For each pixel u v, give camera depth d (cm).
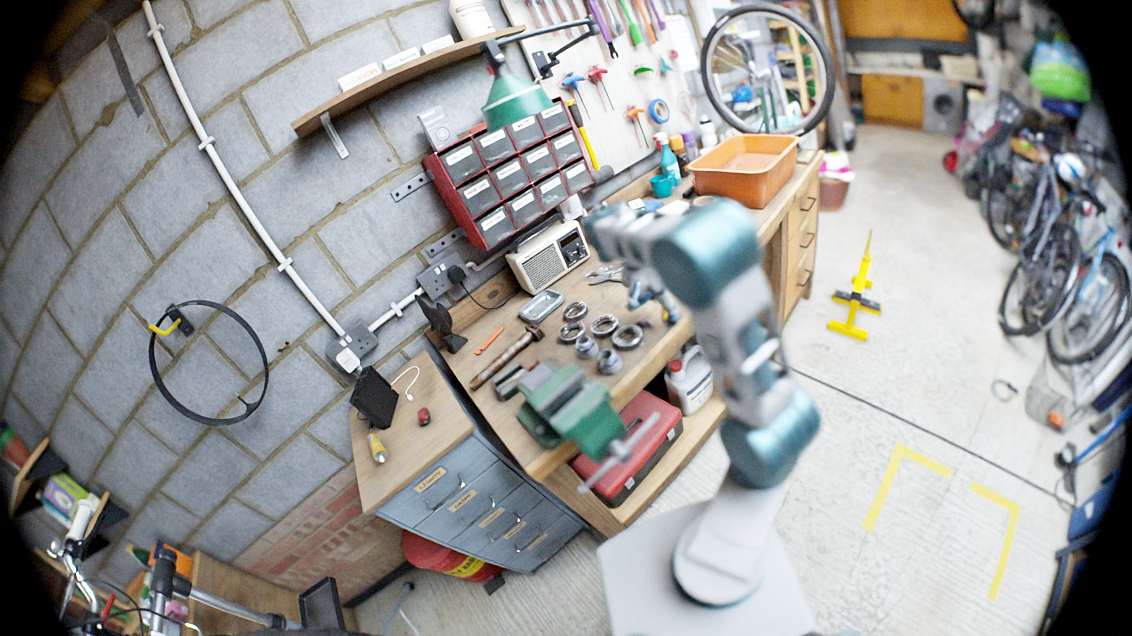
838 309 147.8
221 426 65.4
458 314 103.0
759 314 143.1
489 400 76.3
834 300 152.3
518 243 108.1
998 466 47.7
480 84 83.6
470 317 105.8
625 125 114.4
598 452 48.9
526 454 60.8
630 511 103.6
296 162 63.0
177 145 40.7
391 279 89.0
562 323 88.7
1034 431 40.4
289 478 82.7
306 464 85.9
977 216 126.4
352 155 71.2
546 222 100.9
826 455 100.6
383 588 120.2
